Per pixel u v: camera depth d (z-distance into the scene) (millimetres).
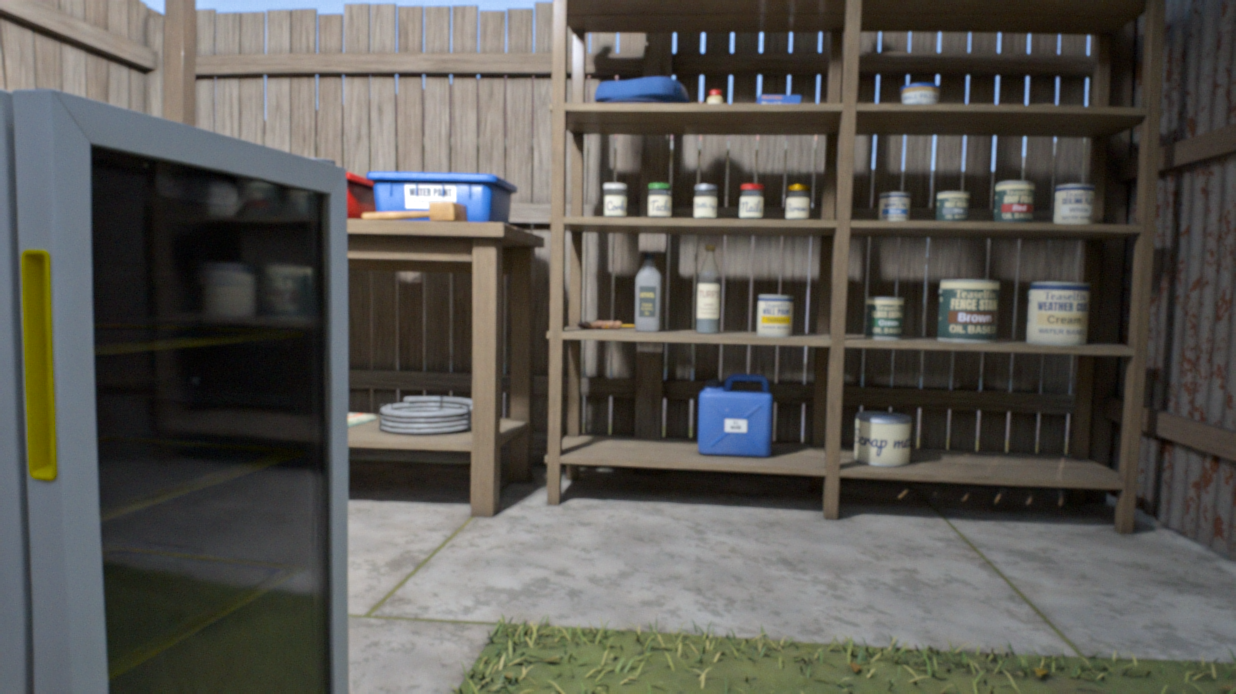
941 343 2429
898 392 2995
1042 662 1513
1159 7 2296
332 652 1170
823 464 2555
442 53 3049
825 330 2790
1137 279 2370
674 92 2542
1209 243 2247
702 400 2618
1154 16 2300
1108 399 2744
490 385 2399
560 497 2596
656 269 2641
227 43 3169
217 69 3133
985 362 3005
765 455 2615
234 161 921
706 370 3100
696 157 3040
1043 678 1480
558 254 2511
